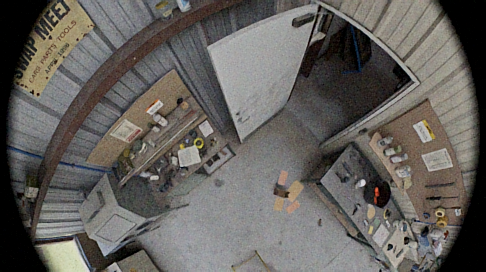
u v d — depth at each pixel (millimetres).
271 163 2490
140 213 1203
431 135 538
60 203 738
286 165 2458
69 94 496
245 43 804
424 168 680
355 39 2408
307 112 2711
